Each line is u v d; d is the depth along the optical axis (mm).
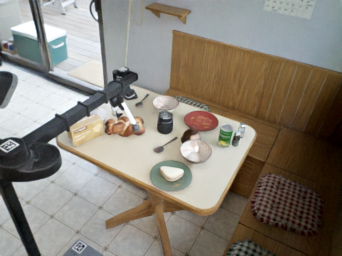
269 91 2181
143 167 1469
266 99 2225
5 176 898
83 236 1993
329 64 1907
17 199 1089
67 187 2300
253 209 1655
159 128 1650
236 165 1511
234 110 2404
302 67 1967
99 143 1586
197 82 2444
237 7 1998
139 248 1947
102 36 2760
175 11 2121
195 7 2139
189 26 2239
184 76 2475
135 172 1441
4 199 1064
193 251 1949
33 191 2256
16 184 2298
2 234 1975
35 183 2315
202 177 1437
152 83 2708
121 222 2042
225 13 2058
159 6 2190
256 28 2010
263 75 2139
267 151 2048
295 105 2140
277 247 1502
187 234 2042
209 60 2286
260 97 2241
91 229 2035
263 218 1611
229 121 1791
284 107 2189
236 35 2101
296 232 1562
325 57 1897
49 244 1938
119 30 2575
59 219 2083
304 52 1942
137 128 1581
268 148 2072
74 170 2437
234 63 2199
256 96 2252
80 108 1150
